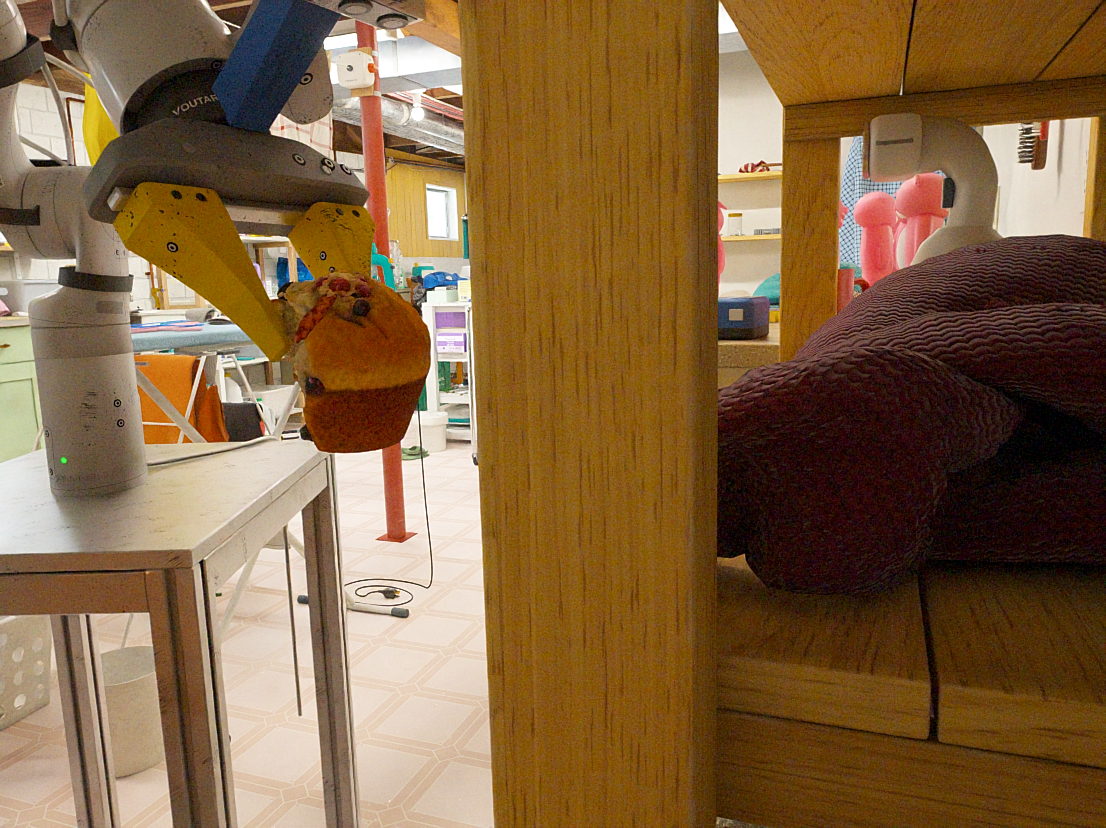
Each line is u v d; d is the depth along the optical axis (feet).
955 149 2.758
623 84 0.698
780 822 0.884
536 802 0.841
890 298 1.512
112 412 2.843
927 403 0.933
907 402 0.927
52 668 7.405
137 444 2.946
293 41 1.262
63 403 2.779
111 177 1.151
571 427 0.763
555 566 0.792
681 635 0.757
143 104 1.331
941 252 2.779
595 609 0.784
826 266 3.253
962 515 1.073
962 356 0.986
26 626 6.438
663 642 0.765
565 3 0.704
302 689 6.887
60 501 2.771
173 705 2.300
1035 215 5.194
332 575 3.675
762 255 13.875
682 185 0.694
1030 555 1.042
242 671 7.238
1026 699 0.782
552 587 0.796
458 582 9.184
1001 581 1.060
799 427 0.955
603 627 0.784
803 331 3.322
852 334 1.419
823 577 0.940
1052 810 0.785
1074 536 1.023
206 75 1.337
